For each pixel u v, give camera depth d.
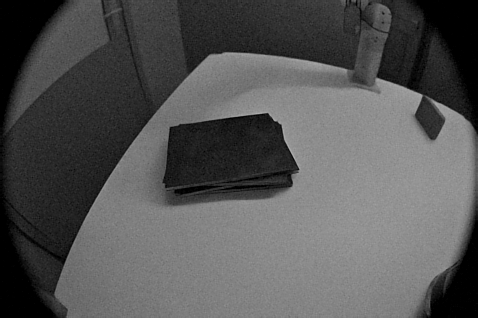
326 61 1.189
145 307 0.283
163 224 0.387
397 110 0.604
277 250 0.350
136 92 1.064
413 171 0.437
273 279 0.318
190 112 0.599
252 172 0.400
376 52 0.564
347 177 0.439
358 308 0.264
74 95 0.670
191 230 0.379
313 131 0.532
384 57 1.983
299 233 0.368
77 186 0.792
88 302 0.270
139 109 1.131
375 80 0.707
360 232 0.356
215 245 0.361
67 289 0.277
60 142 0.657
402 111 0.602
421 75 1.755
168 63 1.307
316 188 0.426
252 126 0.479
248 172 0.400
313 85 0.680
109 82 0.849
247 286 0.313
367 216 0.376
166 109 0.618
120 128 1.019
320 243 0.352
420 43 1.551
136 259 0.340
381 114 0.584
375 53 0.568
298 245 0.353
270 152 0.429
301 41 1.146
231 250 0.354
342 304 0.275
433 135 0.491
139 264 0.334
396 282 0.278
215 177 0.396
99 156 0.910
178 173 0.404
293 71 0.746
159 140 0.532
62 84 0.588
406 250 0.315
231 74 0.736
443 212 0.349
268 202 0.411
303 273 0.320
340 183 0.430
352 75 0.717
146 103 1.180
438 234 0.317
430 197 0.382
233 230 0.378
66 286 0.281
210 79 0.719
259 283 0.315
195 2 1.104
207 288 0.311
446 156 0.463
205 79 0.721
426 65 1.630
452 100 1.181
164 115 0.599
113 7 0.658
